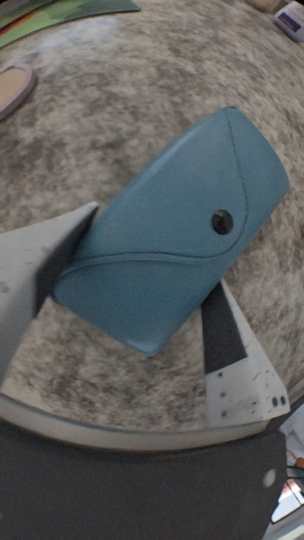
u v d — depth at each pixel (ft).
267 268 0.439
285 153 0.376
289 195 0.406
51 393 0.422
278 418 0.505
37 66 0.207
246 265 0.425
